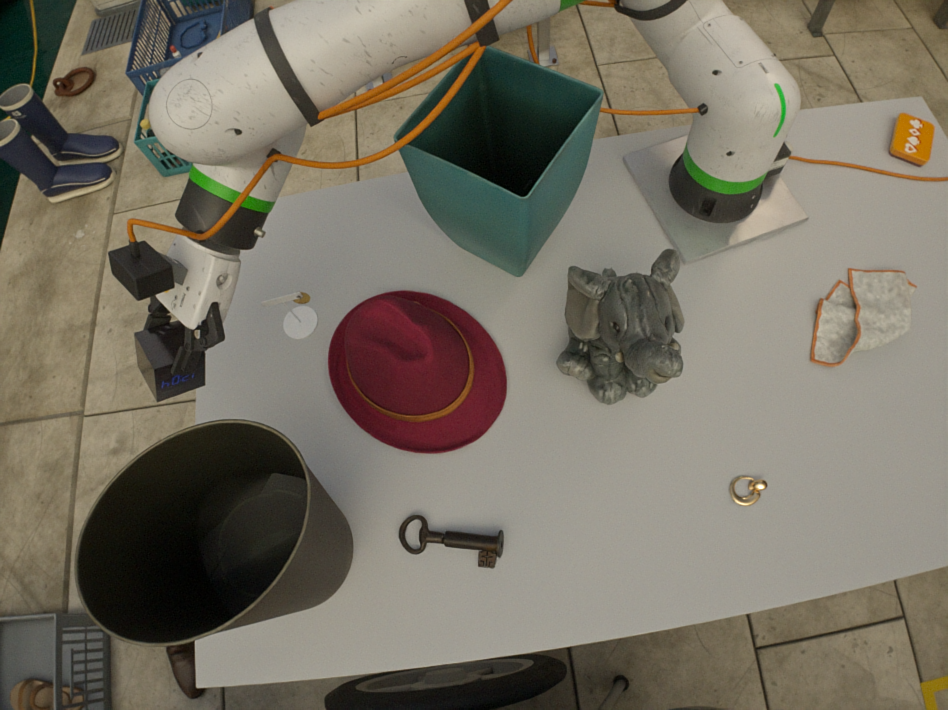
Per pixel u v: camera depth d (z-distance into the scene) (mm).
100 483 1662
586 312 755
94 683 1438
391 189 1045
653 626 741
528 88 794
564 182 779
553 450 842
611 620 749
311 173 2013
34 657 1475
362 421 879
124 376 1789
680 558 769
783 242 929
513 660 1255
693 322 893
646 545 780
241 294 995
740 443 817
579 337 783
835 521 763
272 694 1405
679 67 814
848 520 761
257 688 1413
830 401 825
